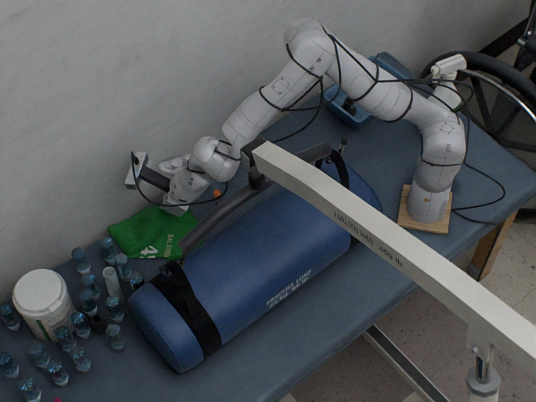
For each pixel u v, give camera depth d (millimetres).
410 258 1322
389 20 2466
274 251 1922
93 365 1953
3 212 1894
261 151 1589
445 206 2074
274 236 1939
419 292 2649
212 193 2203
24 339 1991
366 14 2356
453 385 2487
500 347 1243
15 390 1925
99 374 1941
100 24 1697
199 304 1851
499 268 2691
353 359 2533
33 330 1942
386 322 2596
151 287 1887
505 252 2722
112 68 1808
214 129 2235
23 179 1862
